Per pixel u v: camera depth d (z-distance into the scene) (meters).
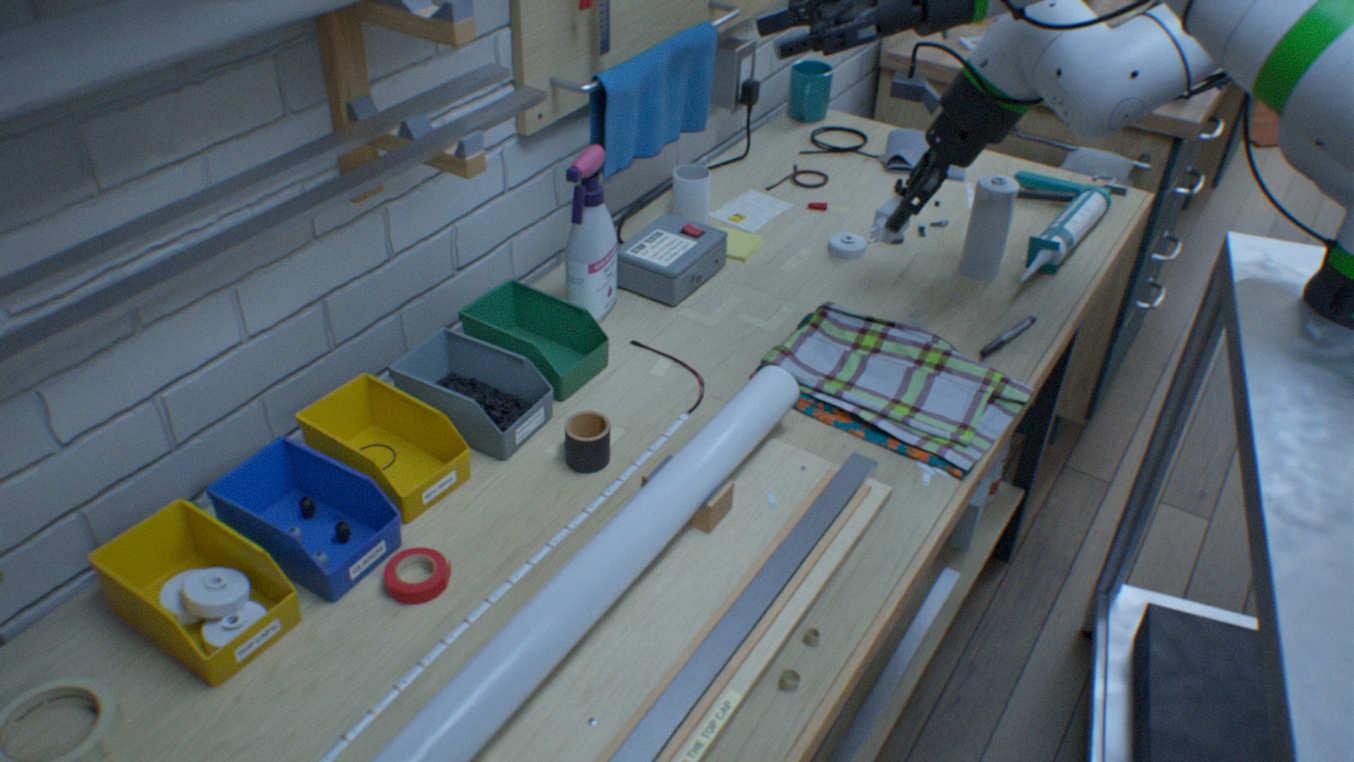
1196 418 2.900
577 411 1.385
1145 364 3.094
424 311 1.466
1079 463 2.736
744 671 1.043
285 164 1.091
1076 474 2.702
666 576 1.138
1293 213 3.875
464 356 1.400
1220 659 1.929
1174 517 2.588
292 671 1.049
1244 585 2.419
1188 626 1.988
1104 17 1.056
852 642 1.099
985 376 1.422
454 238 1.467
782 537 1.179
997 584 2.396
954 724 2.100
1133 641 2.082
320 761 0.970
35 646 1.064
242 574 1.102
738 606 1.095
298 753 0.978
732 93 1.905
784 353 1.437
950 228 1.809
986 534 2.208
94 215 1.013
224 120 1.097
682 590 1.123
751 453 1.302
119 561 1.086
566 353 1.483
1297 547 1.185
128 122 1.010
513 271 1.609
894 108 2.559
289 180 1.193
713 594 1.120
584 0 1.454
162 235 0.987
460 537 1.199
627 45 1.628
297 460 1.218
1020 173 1.938
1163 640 1.959
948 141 1.427
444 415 1.251
